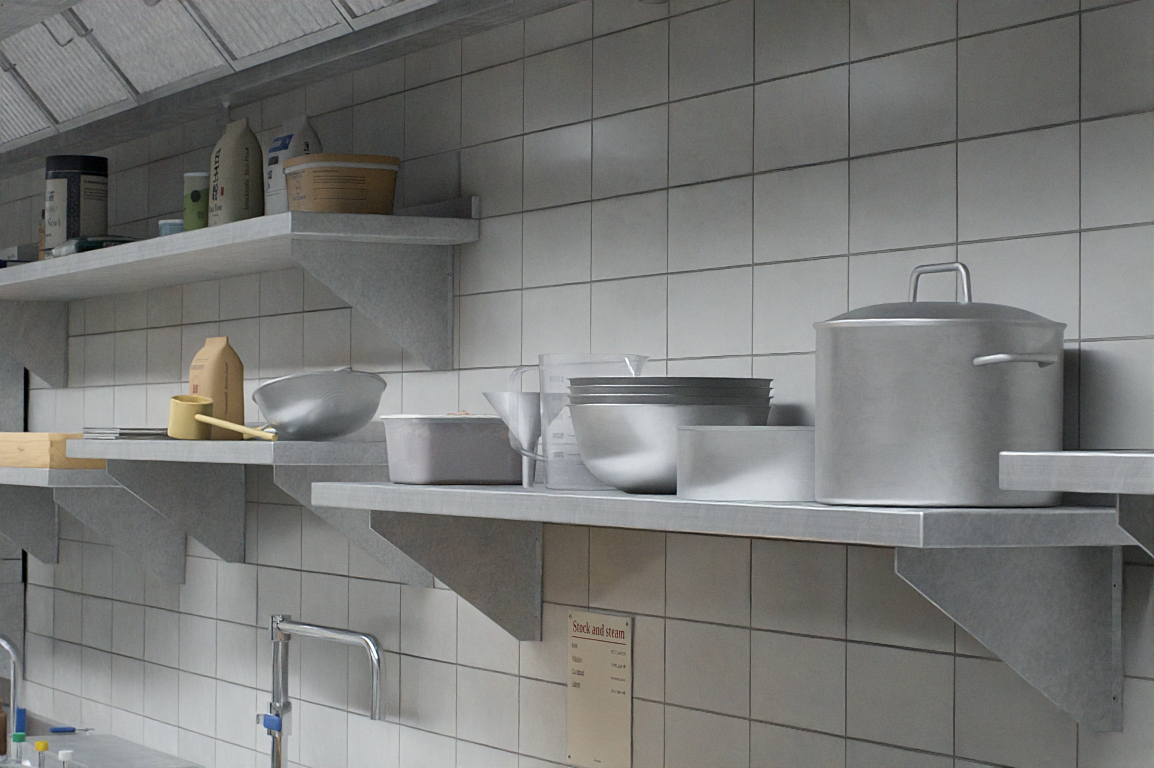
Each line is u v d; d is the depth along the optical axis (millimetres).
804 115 2995
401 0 3746
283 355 4423
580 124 3482
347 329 4178
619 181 3383
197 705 4780
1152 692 2446
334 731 4203
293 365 4382
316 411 3780
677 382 2854
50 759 4901
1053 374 2442
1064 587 2471
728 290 3138
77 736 5165
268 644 4467
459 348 3806
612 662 3372
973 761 2692
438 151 3880
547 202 3564
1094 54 2535
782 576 3022
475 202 3746
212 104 4590
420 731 3908
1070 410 2561
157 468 4519
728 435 2645
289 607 4383
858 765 2878
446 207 3820
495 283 3703
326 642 4238
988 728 2670
